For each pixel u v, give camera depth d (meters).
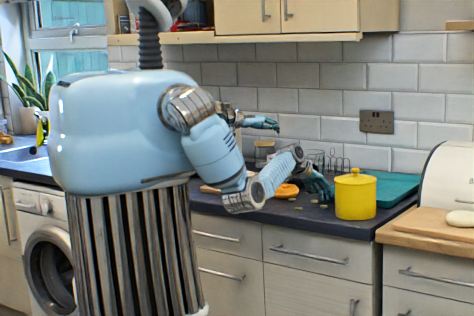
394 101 2.299
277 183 1.726
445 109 2.201
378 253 1.845
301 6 2.052
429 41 2.175
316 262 1.923
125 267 1.556
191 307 1.687
